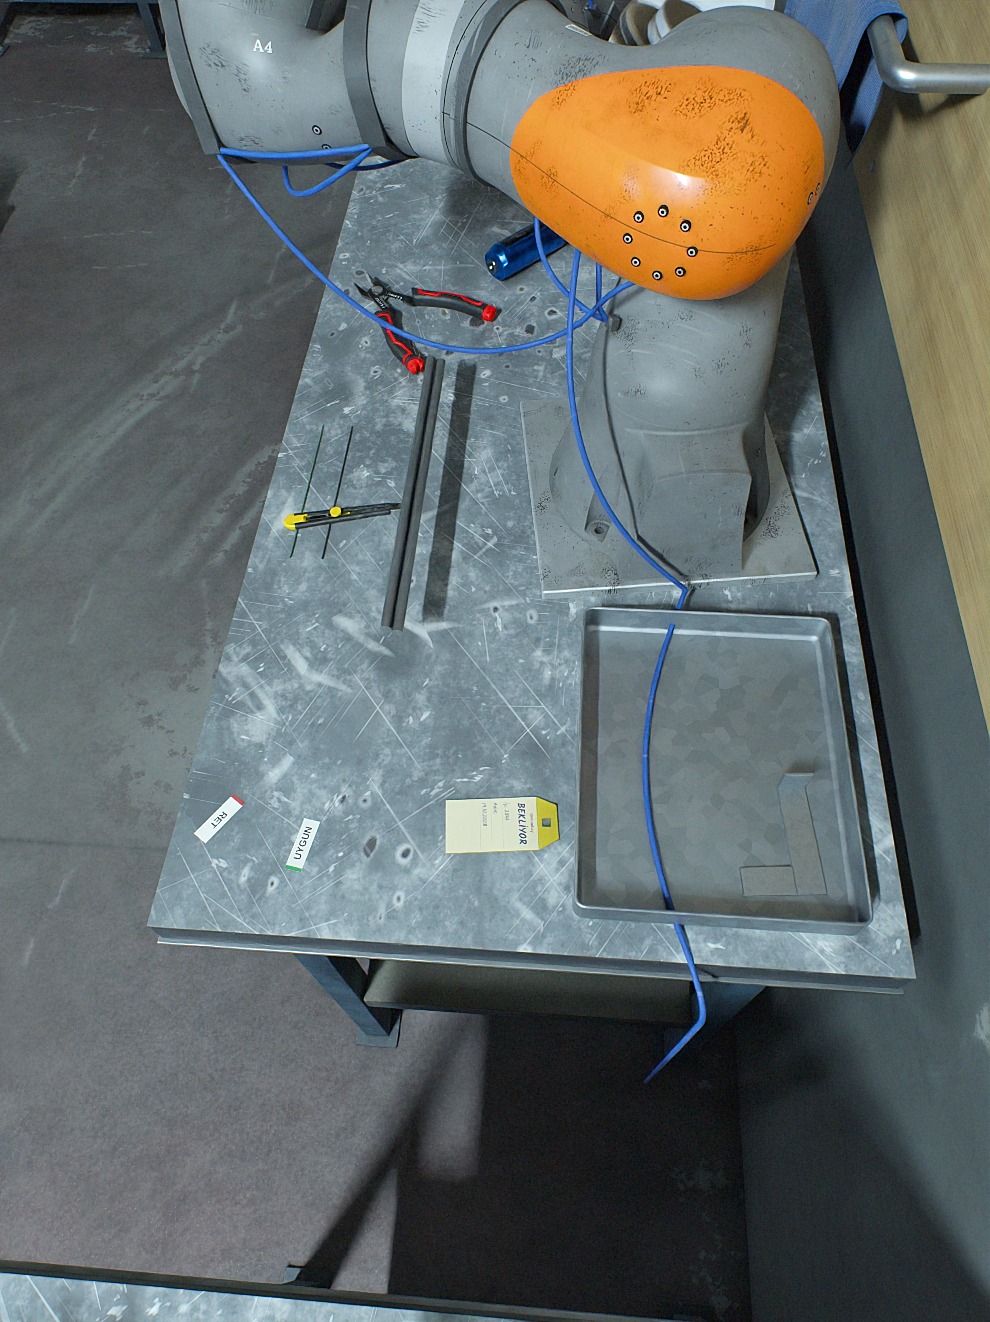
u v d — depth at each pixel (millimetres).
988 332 672
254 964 1566
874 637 935
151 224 2742
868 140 974
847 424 1060
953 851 730
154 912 759
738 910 746
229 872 776
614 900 752
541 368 1108
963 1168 686
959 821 722
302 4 716
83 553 2063
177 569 2033
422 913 754
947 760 749
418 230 1265
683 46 601
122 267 2631
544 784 814
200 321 2493
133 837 1695
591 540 934
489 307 1145
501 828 790
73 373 2391
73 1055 1494
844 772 789
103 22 3453
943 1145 721
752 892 750
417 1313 602
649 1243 1339
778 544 936
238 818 802
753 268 633
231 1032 1508
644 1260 1328
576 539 945
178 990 1546
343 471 1023
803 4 933
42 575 2032
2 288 2591
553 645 893
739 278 638
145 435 2262
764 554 929
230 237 2698
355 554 959
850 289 1074
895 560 887
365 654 892
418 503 912
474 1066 1472
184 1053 1492
